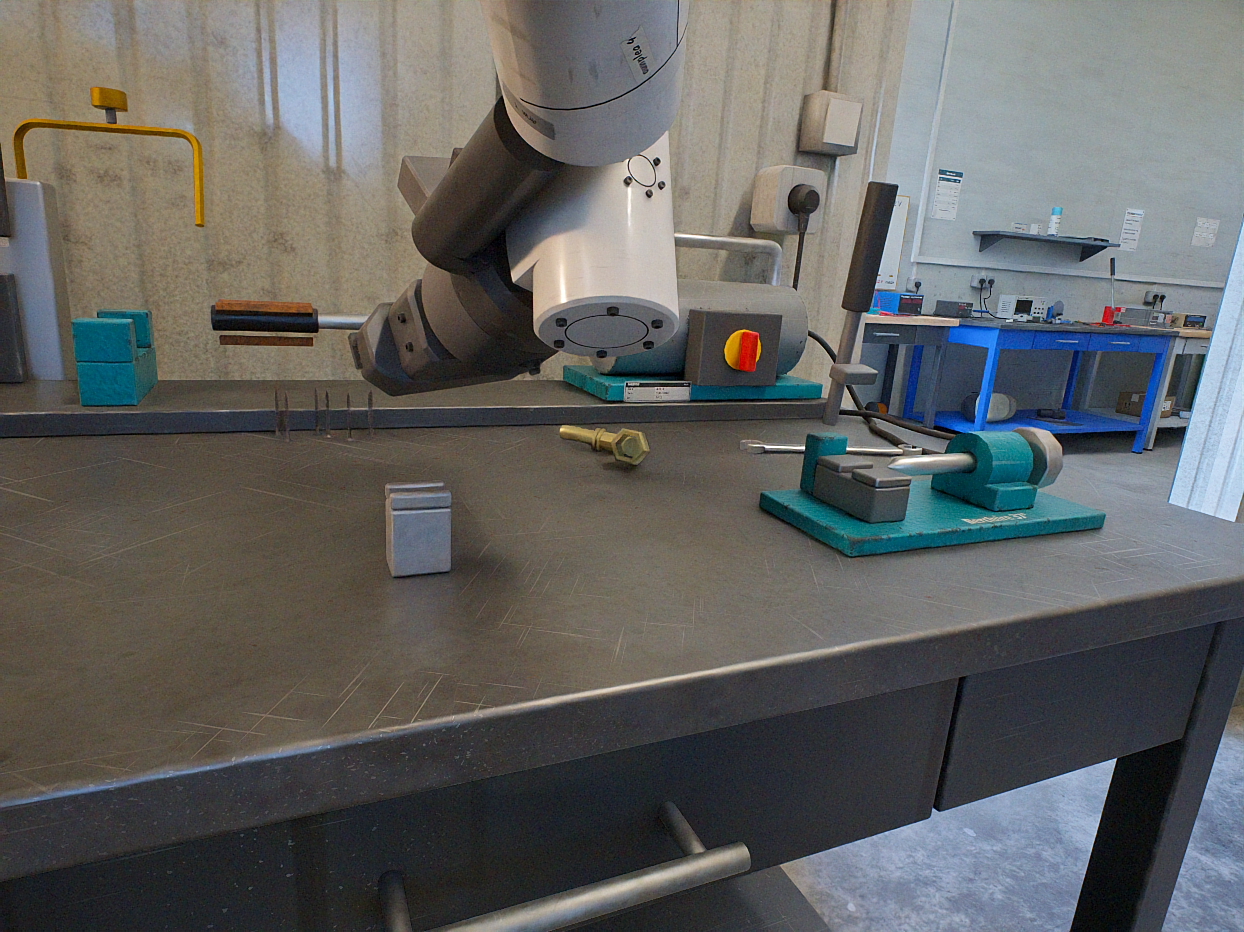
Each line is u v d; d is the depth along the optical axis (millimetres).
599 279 306
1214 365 1807
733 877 393
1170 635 509
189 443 601
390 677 291
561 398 796
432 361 437
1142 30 5165
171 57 759
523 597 368
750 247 877
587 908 299
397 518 371
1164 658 514
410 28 836
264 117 803
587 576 397
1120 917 603
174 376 833
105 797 227
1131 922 595
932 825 1502
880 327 4331
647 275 312
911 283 4888
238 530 428
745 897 1049
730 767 371
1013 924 1280
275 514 457
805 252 1115
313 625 327
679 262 1039
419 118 863
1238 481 1772
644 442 606
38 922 258
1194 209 5862
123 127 679
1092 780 1676
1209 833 1533
